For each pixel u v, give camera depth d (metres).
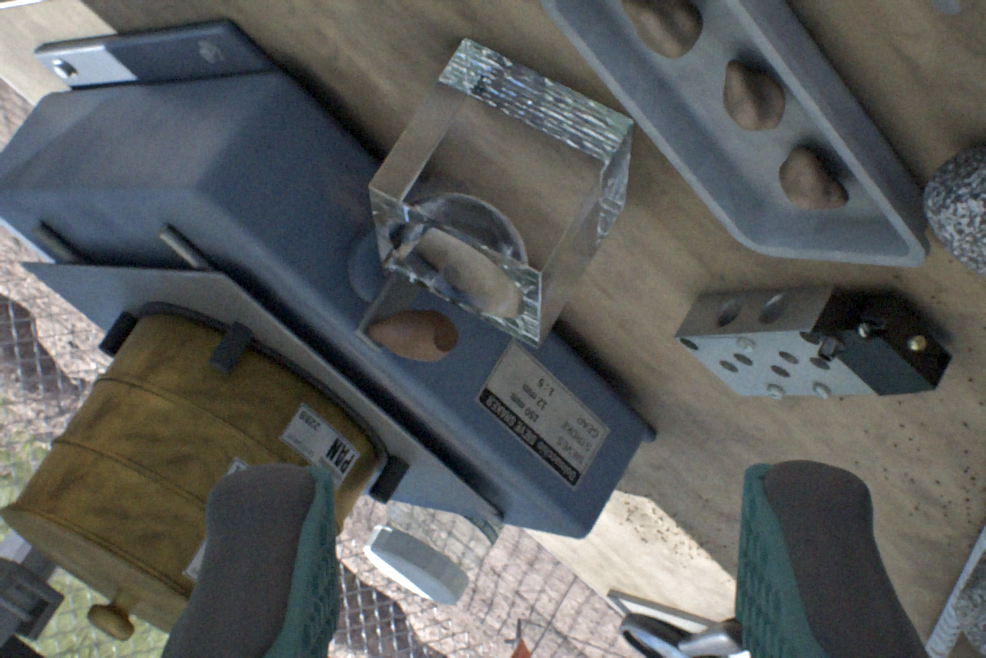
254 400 0.980
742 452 1.064
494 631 5.745
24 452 6.681
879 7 0.649
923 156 0.713
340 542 5.464
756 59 0.711
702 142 0.769
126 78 1.039
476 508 1.046
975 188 0.663
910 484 0.981
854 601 0.193
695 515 1.198
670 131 0.756
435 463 1.012
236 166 0.900
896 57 0.668
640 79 0.743
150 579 0.945
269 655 0.186
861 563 0.199
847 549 0.201
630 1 0.694
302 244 0.924
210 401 0.977
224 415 0.975
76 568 1.035
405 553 1.220
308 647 0.192
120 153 0.978
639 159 0.830
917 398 0.891
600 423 1.044
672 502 1.200
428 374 0.973
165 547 0.953
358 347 0.954
